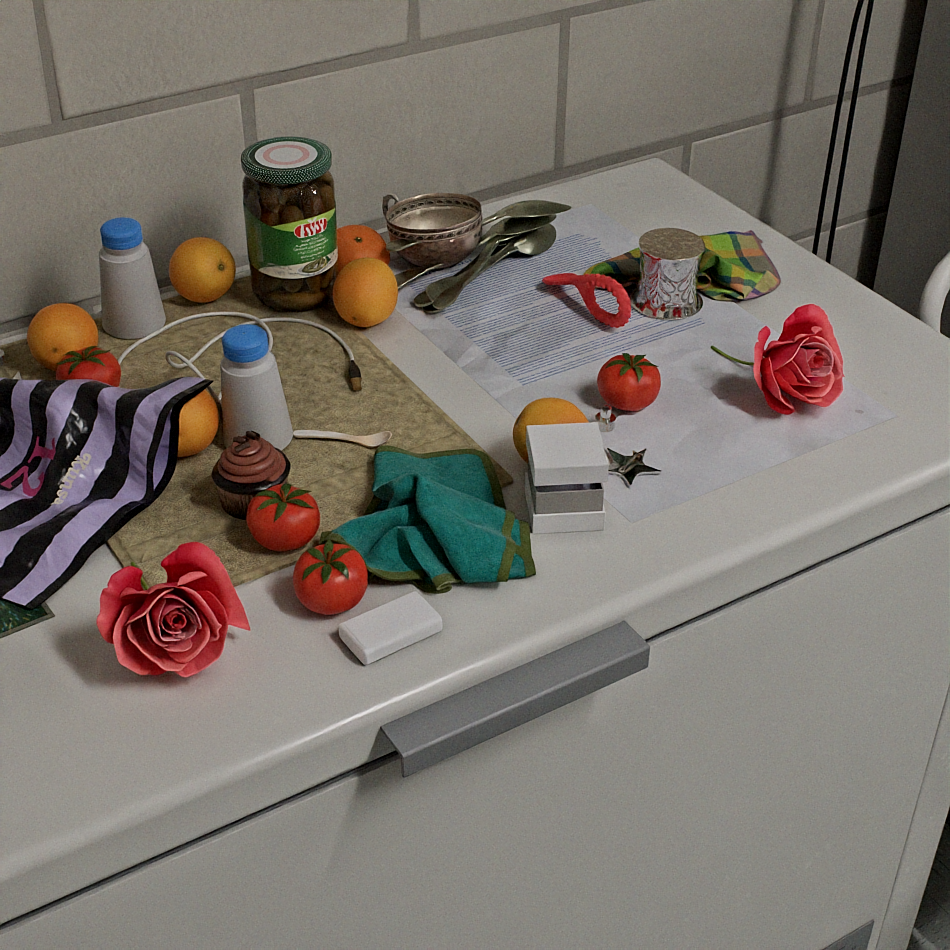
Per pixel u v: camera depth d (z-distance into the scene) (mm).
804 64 2019
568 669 1159
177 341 1485
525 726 1215
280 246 1466
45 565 1216
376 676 1127
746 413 1402
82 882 1029
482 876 1297
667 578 1219
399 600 1170
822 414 1402
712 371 1458
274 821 1110
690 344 1496
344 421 1380
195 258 1495
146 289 1468
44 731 1080
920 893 1836
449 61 1717
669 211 1719
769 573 1279
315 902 1189
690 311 1537
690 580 1226
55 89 1490
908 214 2155
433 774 1183
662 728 1325
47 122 1502
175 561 1121
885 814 1663
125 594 1096
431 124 1749
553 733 1241
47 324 1397
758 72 1982
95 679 1122
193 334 1495
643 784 1358
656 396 1393
